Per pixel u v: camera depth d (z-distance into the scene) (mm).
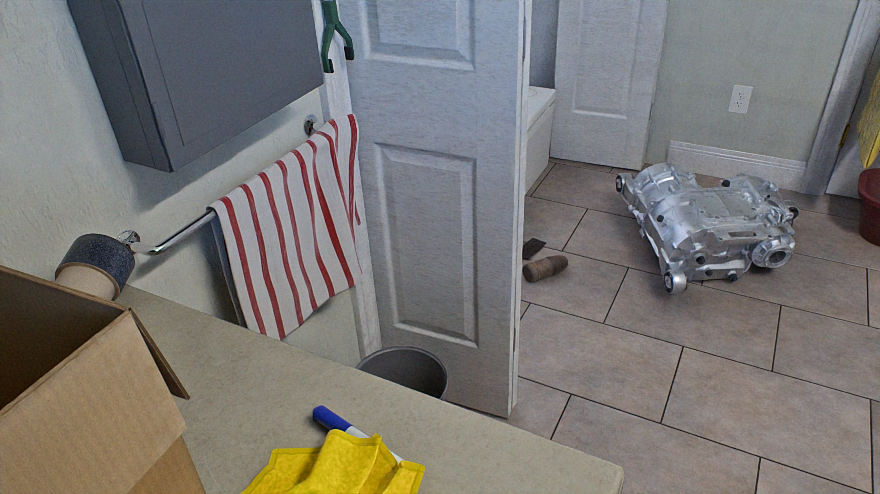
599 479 596
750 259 2261
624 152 2897
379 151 1475
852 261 2325
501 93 1268
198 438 655
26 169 819
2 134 783
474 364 1730
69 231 892
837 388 1848
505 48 1215
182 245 1082
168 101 865
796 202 2661
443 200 1472
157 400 489
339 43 1322
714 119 2744
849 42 2357
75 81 850
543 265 2275
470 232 1498
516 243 1500
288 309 1265
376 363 1678
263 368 732
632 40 2627
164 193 1023
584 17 2654
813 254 2368
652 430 1756
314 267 1312
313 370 726
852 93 2448
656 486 1616
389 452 608
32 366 586
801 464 1650
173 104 871
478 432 646
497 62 1236
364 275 1628
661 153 2932
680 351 1994
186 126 900
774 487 1600
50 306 506
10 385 635
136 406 472
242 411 681
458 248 1532
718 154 2806
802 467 1643
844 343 1993
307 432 655
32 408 401
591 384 1900
